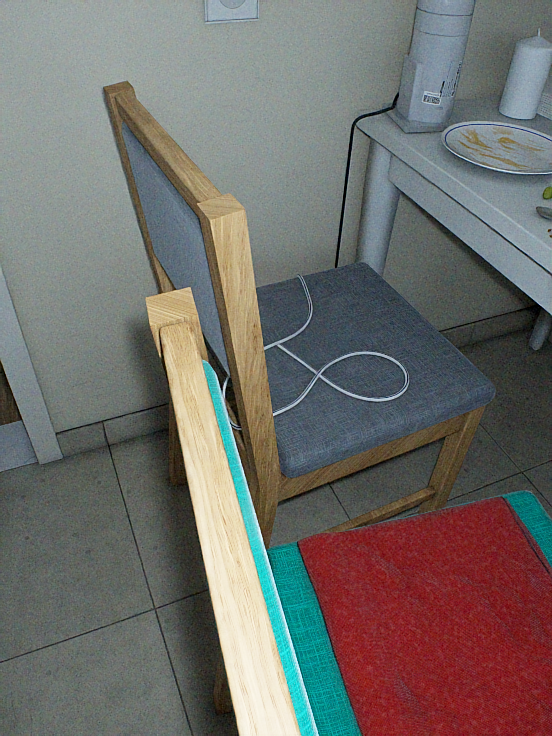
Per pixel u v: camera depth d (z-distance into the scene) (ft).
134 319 4.073
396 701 1.904
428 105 3.275
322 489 4.471
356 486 4.500
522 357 5.667
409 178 3.444
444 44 3.054
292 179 3.845
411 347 3.315
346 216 4.216
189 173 1.930
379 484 4.520
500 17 3.650
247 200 3.817
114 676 3.426
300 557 2.341
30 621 3.647
